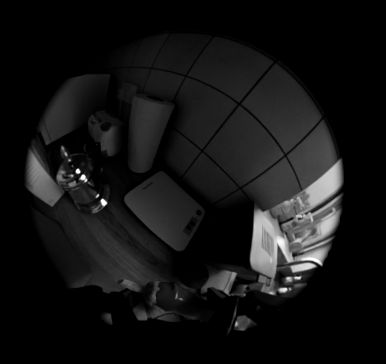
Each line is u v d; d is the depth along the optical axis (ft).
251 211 0.572
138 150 0.701
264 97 0.287
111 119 0.629
